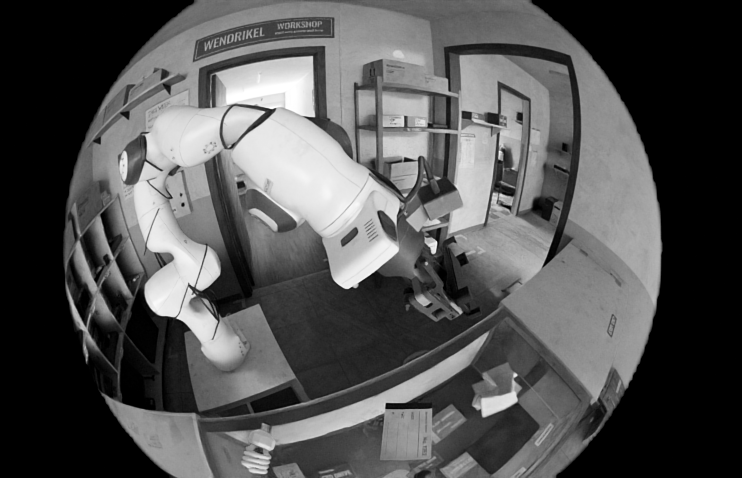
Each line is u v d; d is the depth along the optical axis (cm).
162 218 38.5
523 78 209.9
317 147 19.6
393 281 225.3
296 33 108.6
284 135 18.2
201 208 150.5
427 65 163.6
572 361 42.0
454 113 176.3
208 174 140.3
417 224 26.1
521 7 35.3
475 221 301.0
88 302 45.5
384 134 187.6
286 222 25.9
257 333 74.0
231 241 174.6
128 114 69.9
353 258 20.0
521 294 71.4
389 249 19.0
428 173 22.9
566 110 229.8
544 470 38.1
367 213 21.1
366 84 138.7
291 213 25.1
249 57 106.5
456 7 86.4
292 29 104.9
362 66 146.5
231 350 59.6
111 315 69.9
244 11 74.3
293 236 302.2
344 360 154.3
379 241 18.8
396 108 178.5
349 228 22.0
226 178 169.0
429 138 204.9
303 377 141.1
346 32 122.9
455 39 124.8
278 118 18.1
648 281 33.8
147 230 35.9
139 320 114.9
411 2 95.2
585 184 85.4
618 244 66.7
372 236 19.5
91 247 67.9
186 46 69.6
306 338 170.5
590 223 88.5
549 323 57.6
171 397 100.5
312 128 19.9
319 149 19.7
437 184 23.4
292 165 19.1
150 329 129.3
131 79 47.6
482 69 183.3
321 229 23.4
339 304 201.7
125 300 98.2
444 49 141.4
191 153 27.9
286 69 347.8
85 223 49.3
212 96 120.0
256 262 255.1
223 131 29.6
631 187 45.7
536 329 57.0
